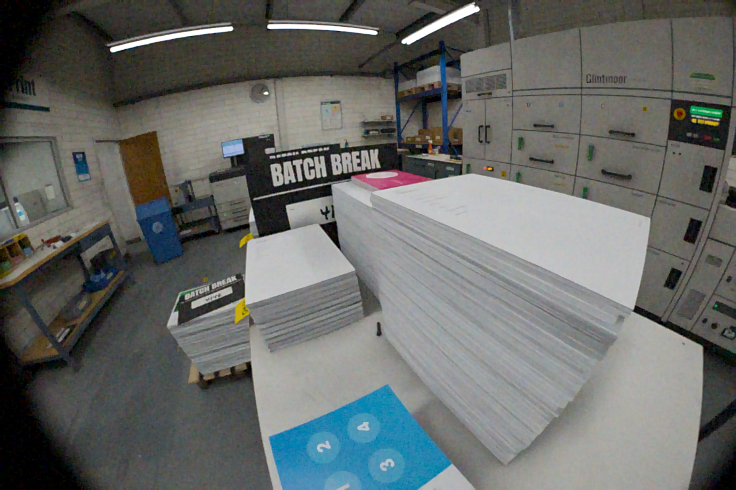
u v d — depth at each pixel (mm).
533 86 1564
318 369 350
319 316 417
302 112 4280
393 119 5410
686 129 731
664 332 290
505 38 3260
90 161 1684
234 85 3391
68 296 1084
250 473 590
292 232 609
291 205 634
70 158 1302
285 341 387
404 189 321
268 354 370
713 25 381
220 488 489
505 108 1865
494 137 2067
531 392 149
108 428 490
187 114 3076
